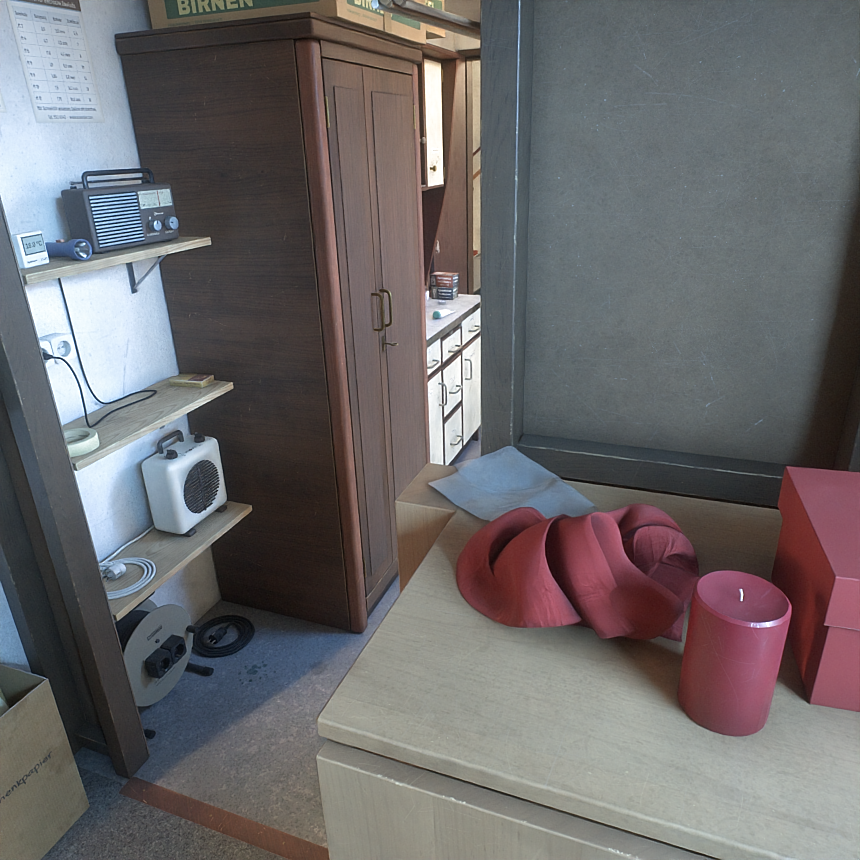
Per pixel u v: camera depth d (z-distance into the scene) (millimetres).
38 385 1374
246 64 1646
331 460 2019
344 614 2248
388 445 2276
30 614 1654
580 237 905
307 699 1997
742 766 419
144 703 1903
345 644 2212
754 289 852
